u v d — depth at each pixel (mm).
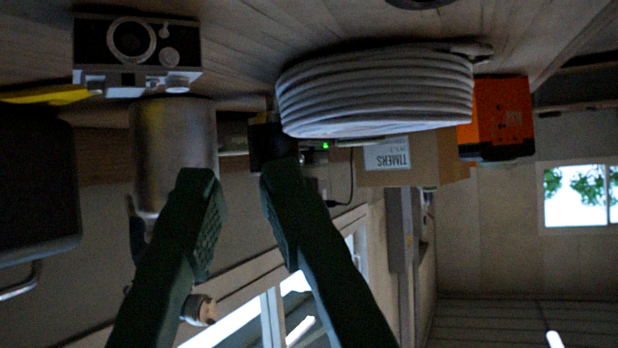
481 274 4666
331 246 132
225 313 800
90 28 156
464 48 251
